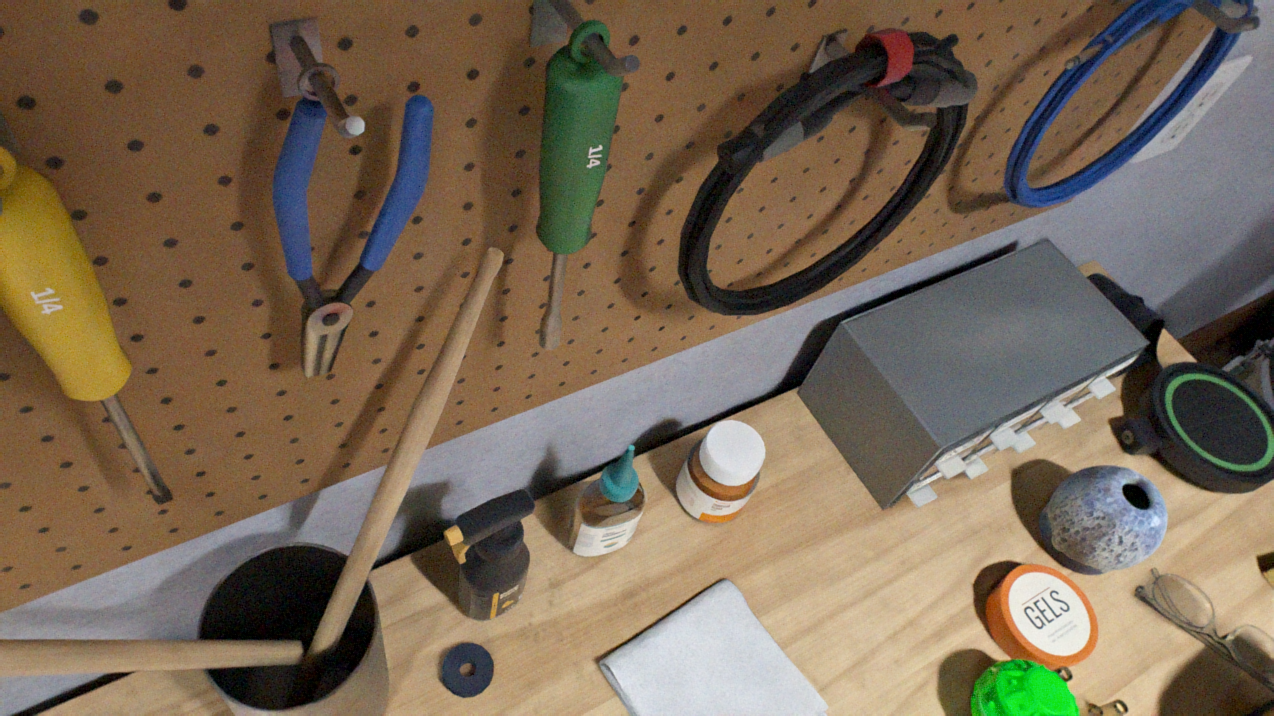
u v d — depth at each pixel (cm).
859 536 78.5
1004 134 66.0
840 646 72.5
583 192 37.9
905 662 72.6
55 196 27.1
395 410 53.5
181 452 46.2
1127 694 74.3
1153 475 87.8
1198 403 89.3
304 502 59.3
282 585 58.7
